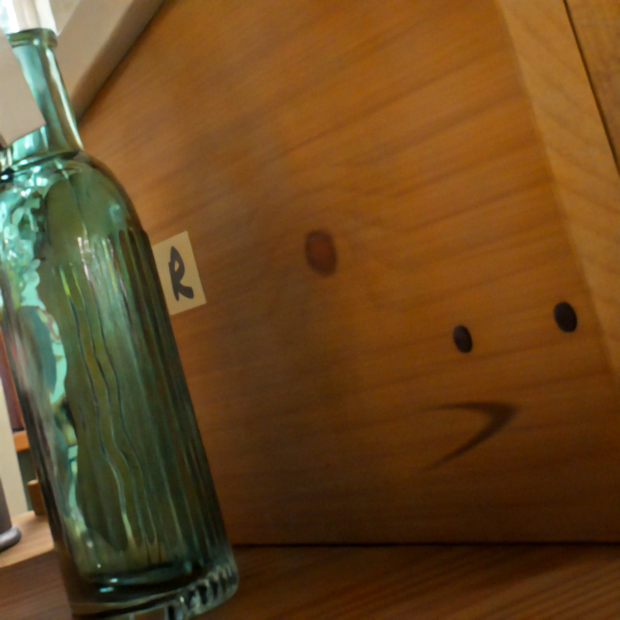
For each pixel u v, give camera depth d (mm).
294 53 426
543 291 347
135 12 494
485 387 373
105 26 509
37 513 868
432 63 370
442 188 375
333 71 410
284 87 434
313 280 437
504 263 358
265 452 480
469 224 368
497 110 351
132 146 531
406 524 415
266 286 462
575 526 351
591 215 340
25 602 518
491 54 350
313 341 443
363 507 433
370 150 400
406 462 410
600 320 334
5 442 1881
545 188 341
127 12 493
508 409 366
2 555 702
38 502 864
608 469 338
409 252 392
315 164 426
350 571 401
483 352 371
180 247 510
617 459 334
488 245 363
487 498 380
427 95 374
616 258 340
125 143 536
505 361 364
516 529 371
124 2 493
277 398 468
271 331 464
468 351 376
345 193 415
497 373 368
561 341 345
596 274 337
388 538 424
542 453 357
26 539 748
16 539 733
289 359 457
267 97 443
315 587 392
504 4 346
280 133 440
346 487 440
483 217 363
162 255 523
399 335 403
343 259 421
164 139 508
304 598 381
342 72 406
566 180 340
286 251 448
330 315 432
